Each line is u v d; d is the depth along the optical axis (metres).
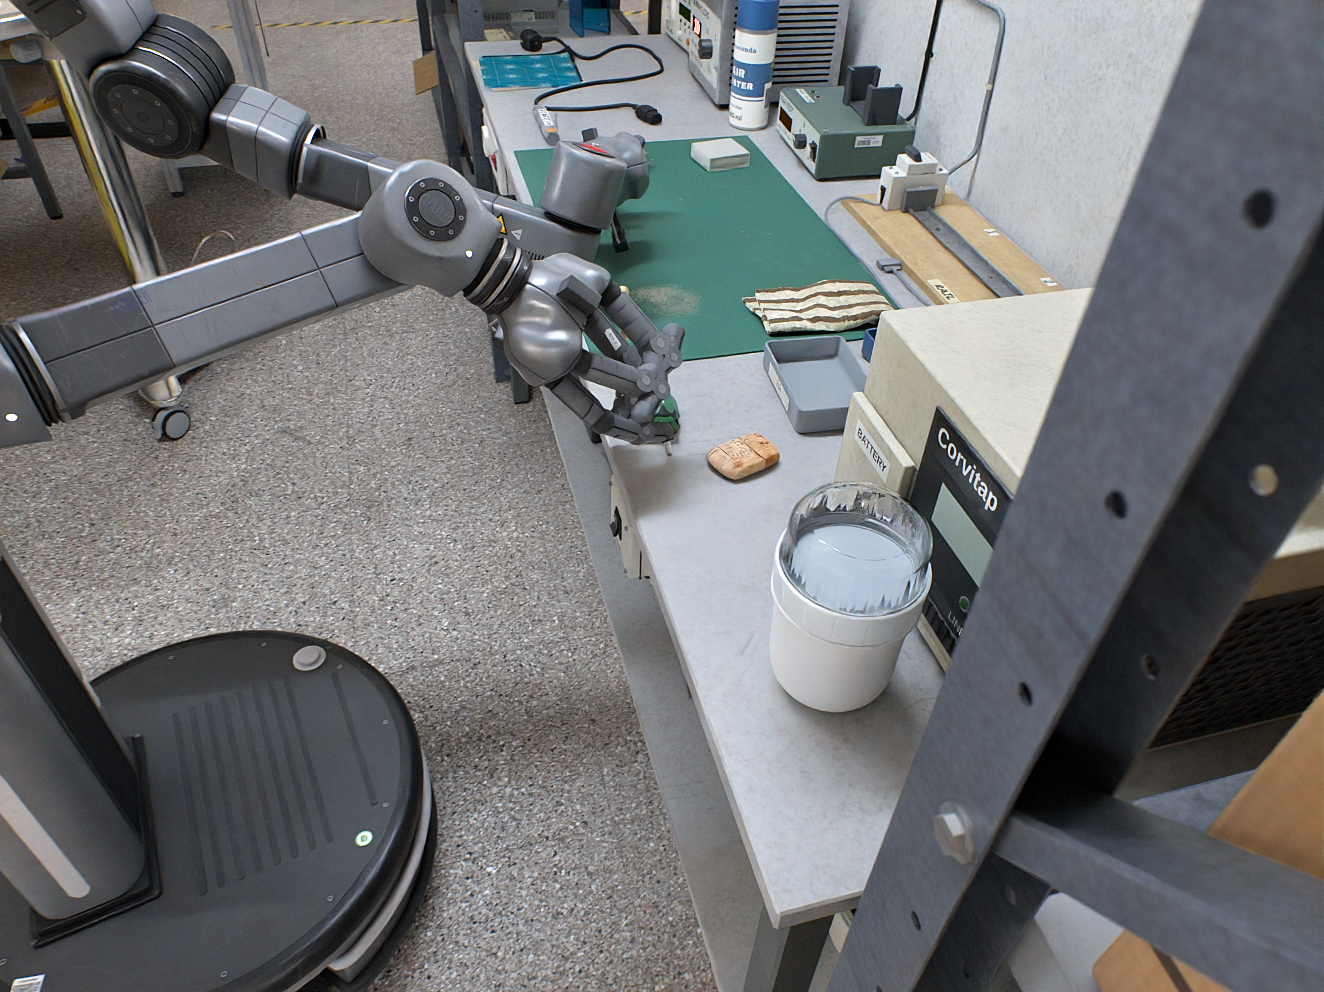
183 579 1.892
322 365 2.481
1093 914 0.384
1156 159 0.196
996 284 1.156
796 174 1.423
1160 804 0.426
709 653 0.720
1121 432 0.218
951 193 1.361
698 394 0.979
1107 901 0.259
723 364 1.023
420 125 3.788
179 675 1.398
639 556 0.886
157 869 1.168
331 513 2.053
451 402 2.378
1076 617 0.245
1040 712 0.267
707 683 0.699
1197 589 0.260
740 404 0.968
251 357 2.497
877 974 0.422
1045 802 0.304
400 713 1.364
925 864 0.356
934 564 0.688
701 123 1.570
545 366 0.754
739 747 0.658
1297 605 0.565
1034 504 0.255
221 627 1.802
